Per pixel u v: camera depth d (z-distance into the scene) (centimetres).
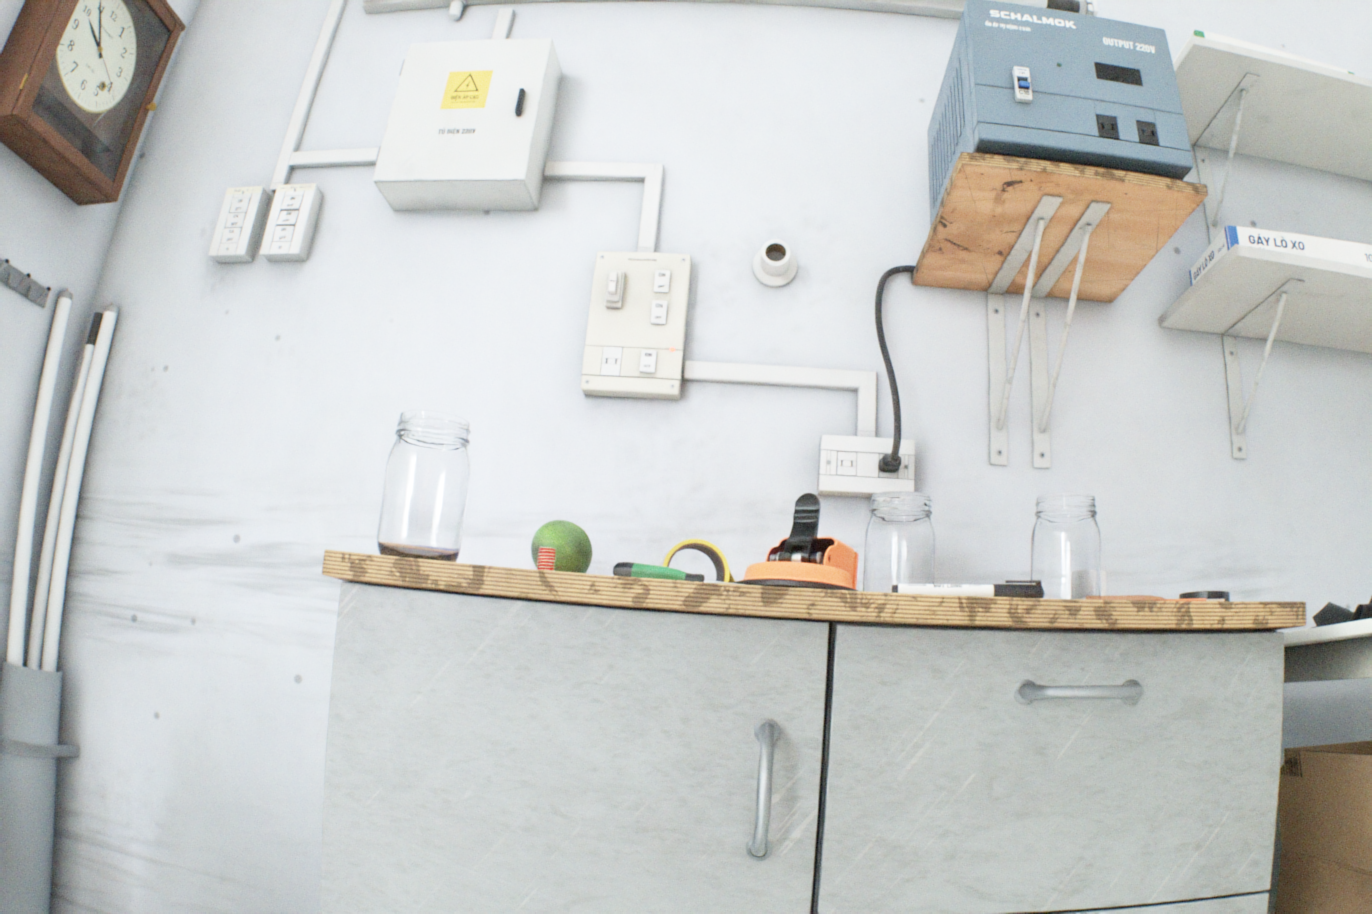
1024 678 72.3
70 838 108.5
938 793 70.2
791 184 130.9
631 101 135.3
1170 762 69.9
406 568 73.6
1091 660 72.5
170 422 124.6
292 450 122.9
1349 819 77.1
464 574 73.4
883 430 121.5
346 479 121.7
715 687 72.7
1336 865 78.8
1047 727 71.2
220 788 110.9
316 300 128.6
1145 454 119.7
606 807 70.5
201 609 117.4
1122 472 119.2
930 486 119.5
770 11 139.3
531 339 125.9
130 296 130.4
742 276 127.4
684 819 70.1
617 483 120.6
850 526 118.4
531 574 73.3
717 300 126.6
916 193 130.2
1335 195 129.7
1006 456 119.8
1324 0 141.0
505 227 130.5
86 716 113.4
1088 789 69.7
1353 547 115.2
